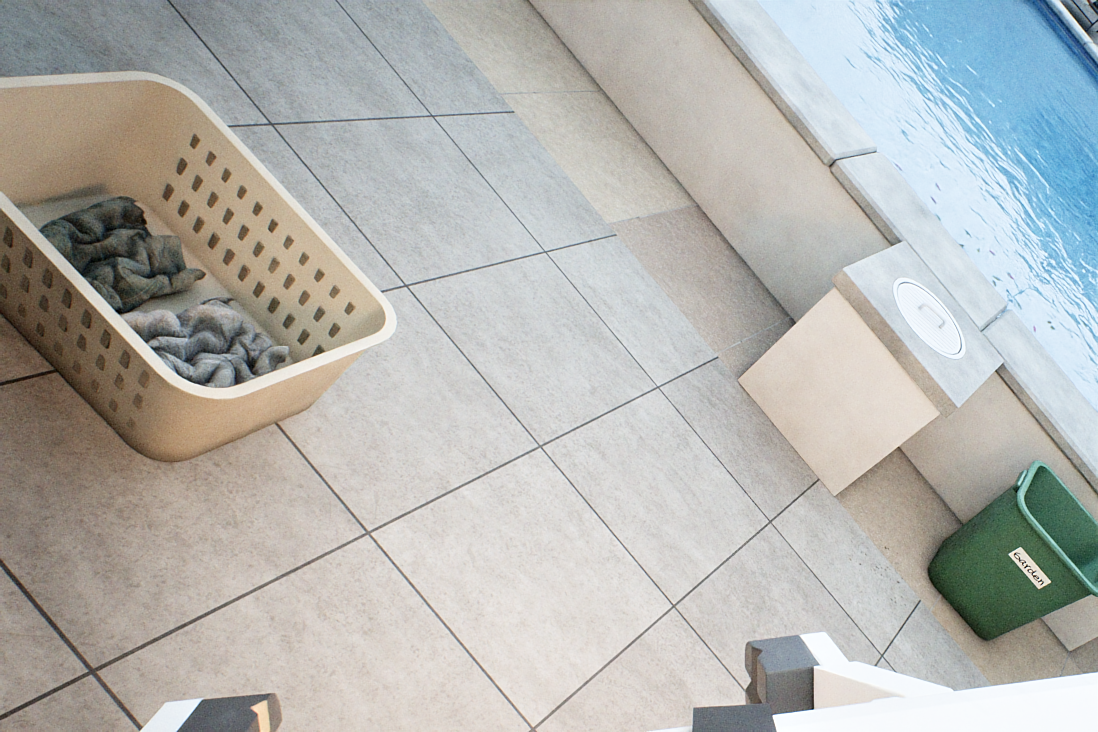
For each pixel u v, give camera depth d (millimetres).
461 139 2410
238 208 1627
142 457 1449
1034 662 2885
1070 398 2971
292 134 2028
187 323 1552
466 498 1812
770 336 2898
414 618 1604
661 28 2881
